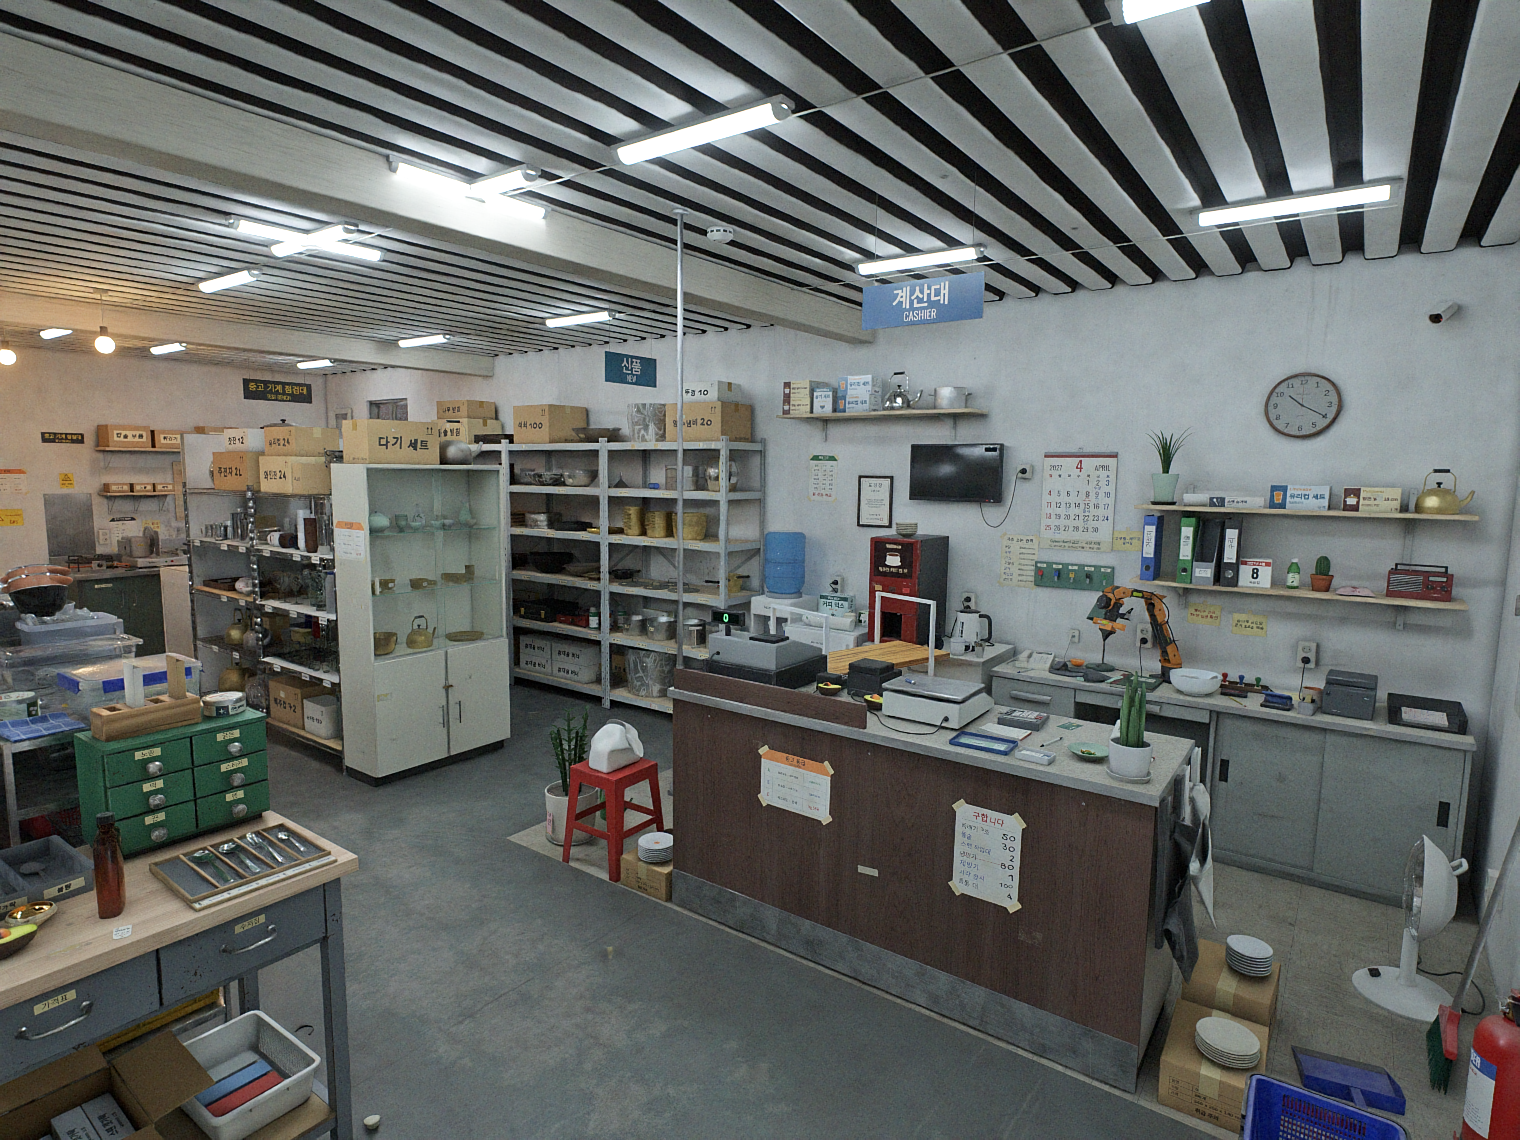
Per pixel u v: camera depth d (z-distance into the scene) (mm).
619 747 3716
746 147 2501
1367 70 1983
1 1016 1537
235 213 3298
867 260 3837
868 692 3228
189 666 2320
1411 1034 2719
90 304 5056
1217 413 4137
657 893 3511
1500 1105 2104
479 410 7187
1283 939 3266
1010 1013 2633
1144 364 4311
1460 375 3589
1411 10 1725
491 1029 2694
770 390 5686
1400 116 2235
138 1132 1852
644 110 2351
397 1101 2385
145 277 4387
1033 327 4623
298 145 2389
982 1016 2691
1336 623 3927
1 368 6942
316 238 3438
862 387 5037
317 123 2401
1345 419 3838
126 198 3052
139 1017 1718
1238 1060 2340
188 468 5915
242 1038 2281
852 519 5401
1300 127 2313
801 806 3039
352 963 3042
